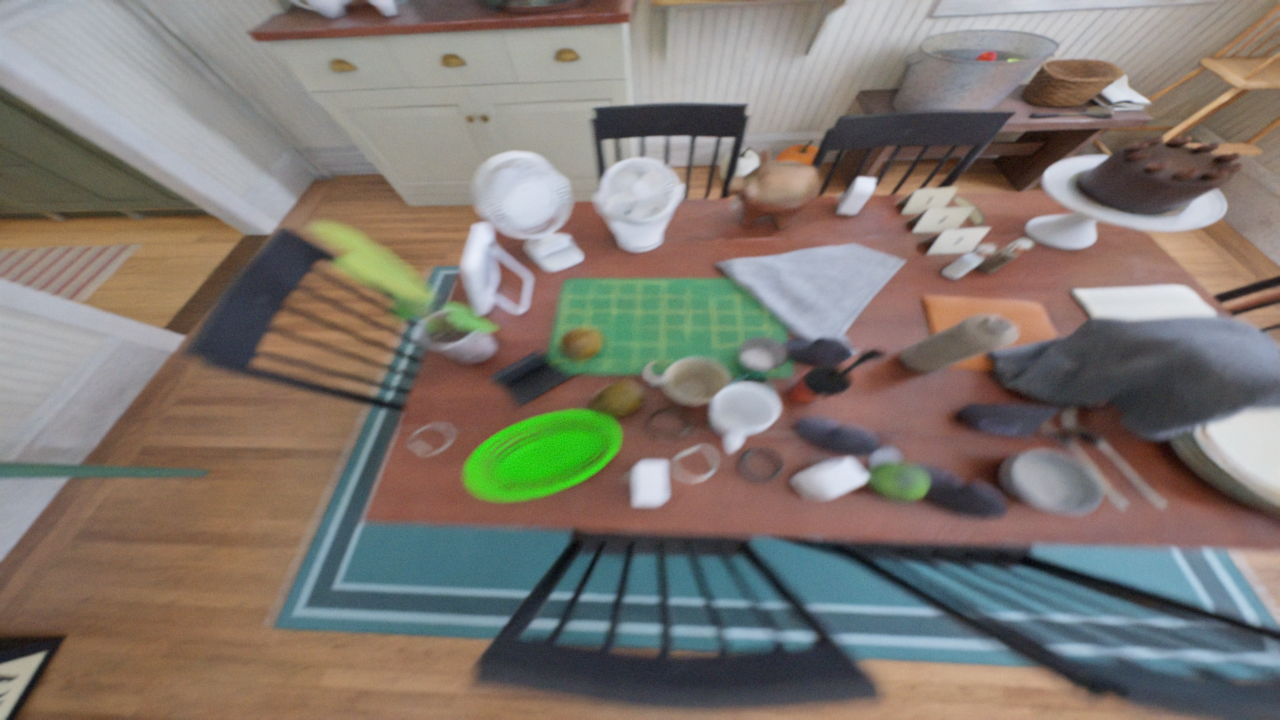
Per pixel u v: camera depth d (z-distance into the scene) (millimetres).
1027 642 357
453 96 1433
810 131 1897
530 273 722
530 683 300
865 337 607
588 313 659
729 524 470
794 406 550
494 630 1007
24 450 1208
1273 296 1249
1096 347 484
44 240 2039
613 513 484
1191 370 399
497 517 488
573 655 343
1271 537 435
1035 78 1499
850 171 1898
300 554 1137
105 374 1386
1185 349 410
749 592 494
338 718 932
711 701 289
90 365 1352
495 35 1232
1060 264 668
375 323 809
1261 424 475
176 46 1540
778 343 566
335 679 973
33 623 1075
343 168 2187
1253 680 329
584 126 1543
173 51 1576
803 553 1067
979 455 500
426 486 514
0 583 1135
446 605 1043
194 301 1728
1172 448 492
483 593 1054
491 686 300
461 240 1868
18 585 1130
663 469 442
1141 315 599
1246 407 374
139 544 1175
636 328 636
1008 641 362
